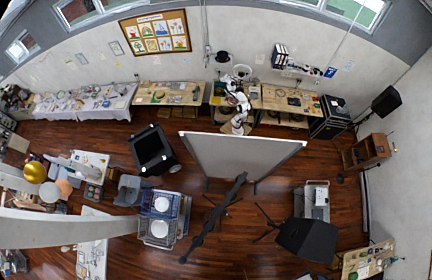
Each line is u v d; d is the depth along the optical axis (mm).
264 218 2562
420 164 1354
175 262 2228
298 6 1391
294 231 1140
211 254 2311
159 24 1744
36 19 949
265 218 2562
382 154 1916
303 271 2113
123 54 2204
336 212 2533
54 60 1949
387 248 1427
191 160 2996
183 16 1652
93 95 2722
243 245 2376
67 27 1439
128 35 1853
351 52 1730
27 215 514
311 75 2139
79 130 3303
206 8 1553
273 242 2381
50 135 3262
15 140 2493
